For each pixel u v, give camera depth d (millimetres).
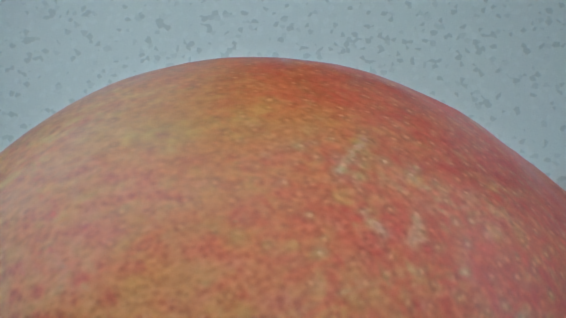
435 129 134
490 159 136
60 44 331
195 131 124
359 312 112
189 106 129
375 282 114
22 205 123
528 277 123
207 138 123
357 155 124
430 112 138
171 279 113
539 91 320
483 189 129
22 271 117
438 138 133
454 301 116
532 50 325
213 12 333
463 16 330
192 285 112
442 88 322
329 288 113
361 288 113
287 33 330
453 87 322
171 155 122
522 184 136
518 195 133
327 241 115
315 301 112
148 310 112
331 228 116
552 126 316
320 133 125
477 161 133
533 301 122
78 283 115
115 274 114
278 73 136
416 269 116
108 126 128
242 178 119
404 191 122
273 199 117
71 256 116
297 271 113
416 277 116
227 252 114
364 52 327
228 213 116
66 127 131
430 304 115
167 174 120
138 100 132
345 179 121
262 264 113
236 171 120
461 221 122
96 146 125
